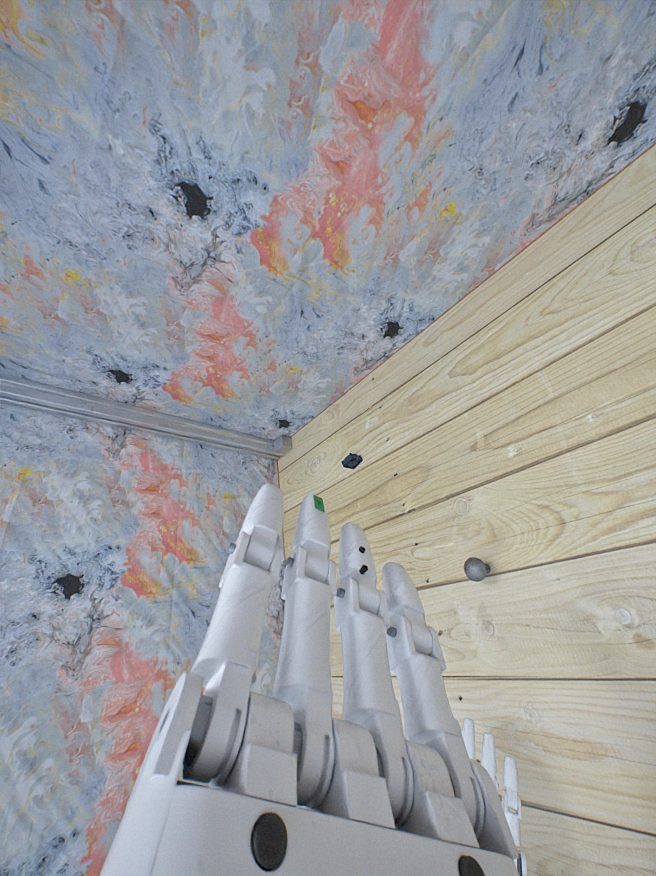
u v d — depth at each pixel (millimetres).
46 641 515
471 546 499
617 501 383
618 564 371
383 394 709
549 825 368
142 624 601
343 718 83
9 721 457
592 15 322
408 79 343
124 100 328
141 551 653
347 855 52
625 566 366
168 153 368
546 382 468
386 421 686
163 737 57
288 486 913
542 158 424
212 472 830
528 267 523
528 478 459
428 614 528
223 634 76
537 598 422
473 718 448
